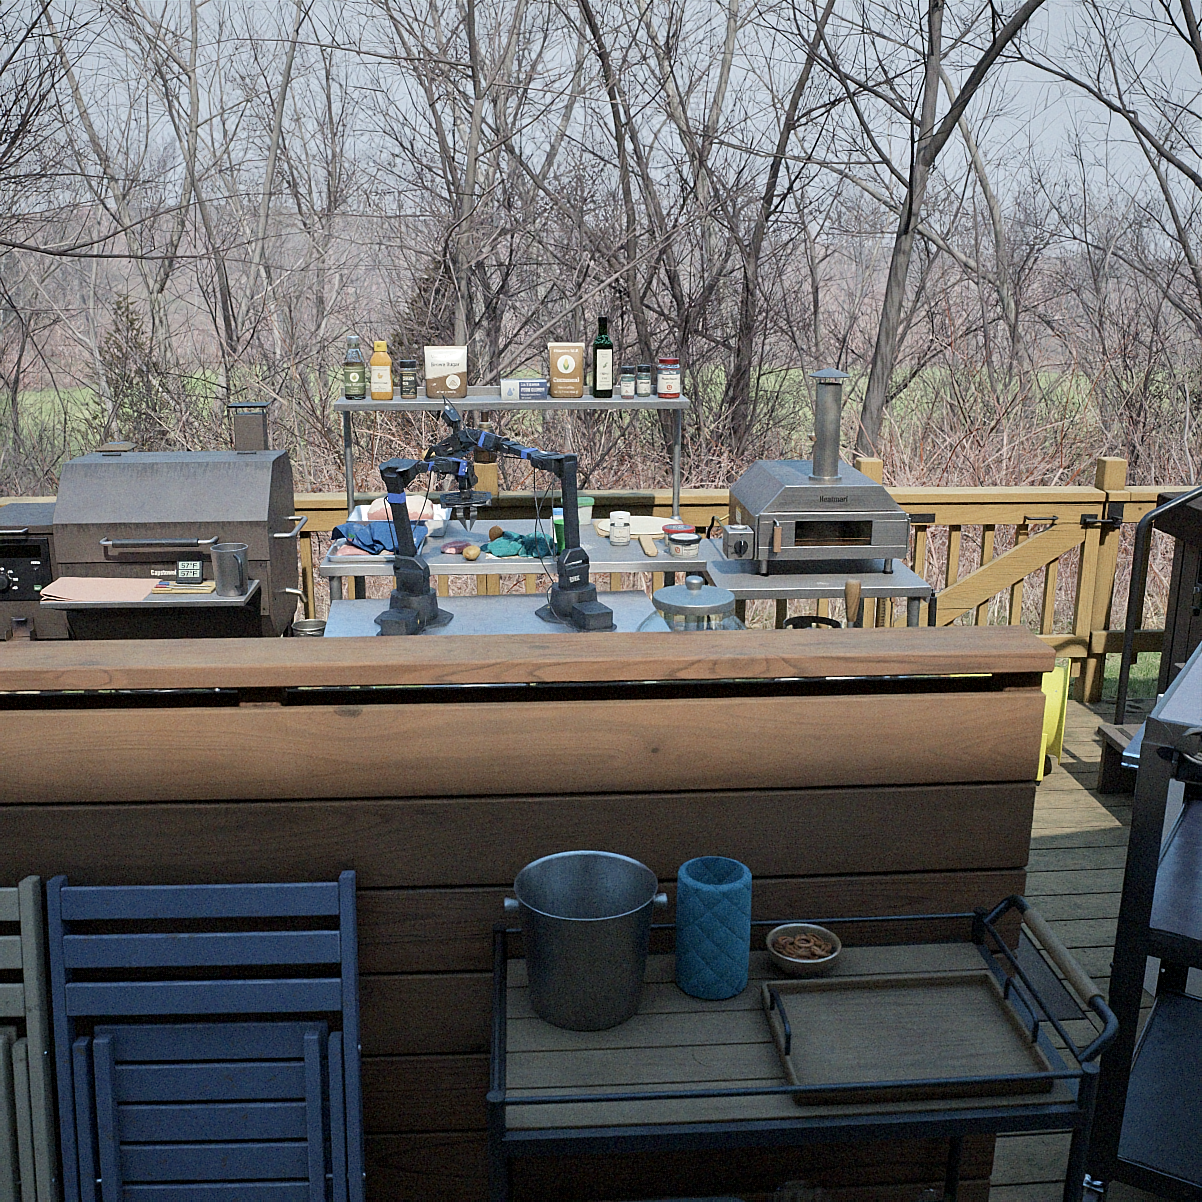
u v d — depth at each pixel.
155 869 1.831
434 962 1.898
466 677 1.763
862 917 1.872
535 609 3.619
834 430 3.915
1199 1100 2.443
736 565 4.103
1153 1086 2.489
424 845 1.847
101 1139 1.811
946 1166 2.059
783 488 3.869
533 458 3.492
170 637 4.033
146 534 3.873
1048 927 1.741
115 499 3.893
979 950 1.874
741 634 1.881
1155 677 6.673
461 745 1.810
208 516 3.883
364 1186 1.863
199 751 1.787
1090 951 3.353
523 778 1.829
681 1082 1.571
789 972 1.774
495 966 1.748
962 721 1.850
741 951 1.736
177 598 3.699
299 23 13.252
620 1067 1.597
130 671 1.730
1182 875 2.361
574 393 4.209
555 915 1.789
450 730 1.803
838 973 1.809
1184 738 2.032
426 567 3.447
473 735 1.807
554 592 3.523
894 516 3.890
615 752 1.827
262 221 14.551
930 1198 2.075
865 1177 2.054
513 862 1.863
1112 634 5.134
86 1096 1.809
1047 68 16.226
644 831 1.864
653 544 3.964
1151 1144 2.321
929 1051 1.617
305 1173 1.863
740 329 13.611
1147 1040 2.641
